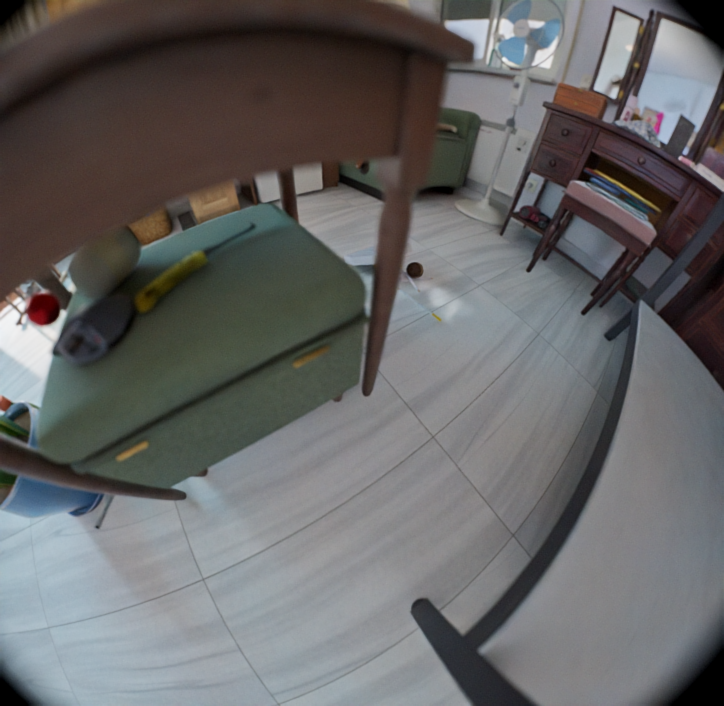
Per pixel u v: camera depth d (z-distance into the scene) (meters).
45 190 0.052
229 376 0.233
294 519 0.402
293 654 0.240
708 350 0.384
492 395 0.570
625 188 0.446
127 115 0.057
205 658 0.208
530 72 0.681
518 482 0.434
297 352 0.271
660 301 0.726
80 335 0.175
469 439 0.502
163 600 0.265
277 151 0.116
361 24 0.061
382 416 0.539
